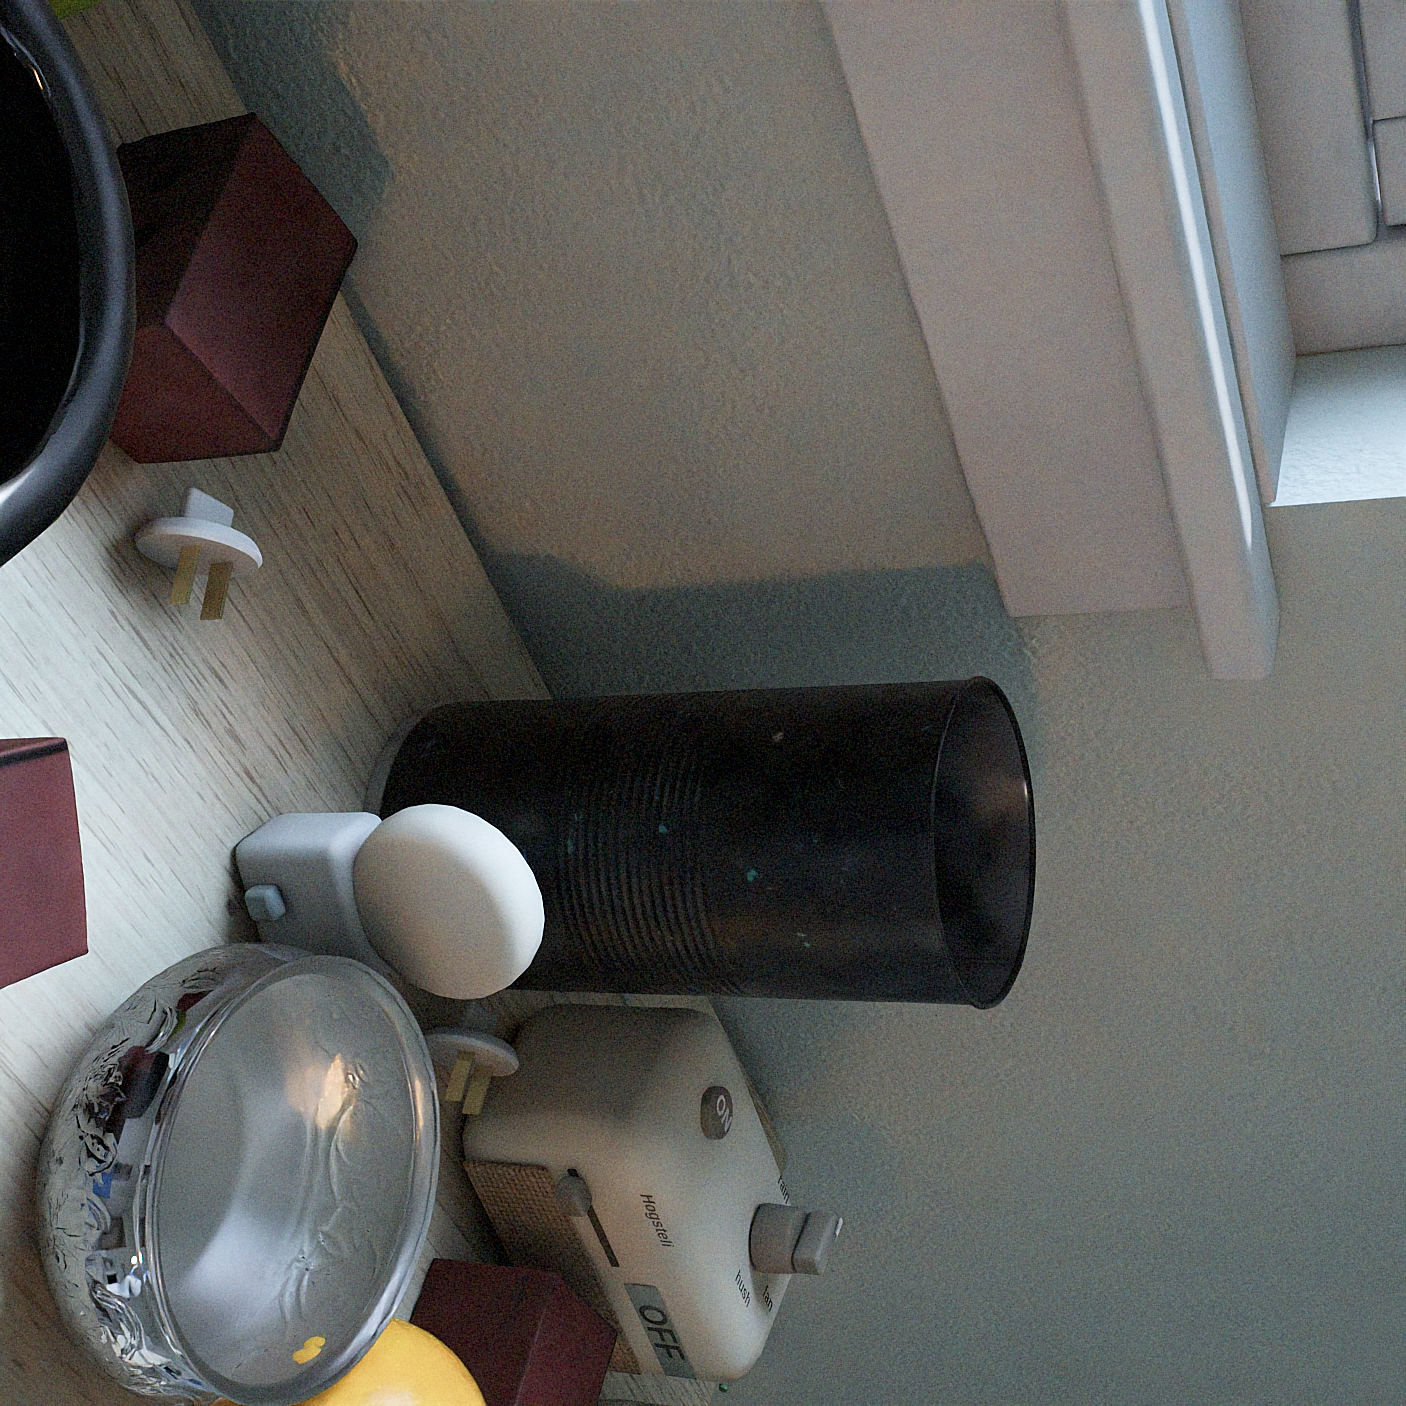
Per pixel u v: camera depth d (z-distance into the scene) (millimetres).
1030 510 577
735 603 660
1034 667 639
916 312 539
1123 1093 794
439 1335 586
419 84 550
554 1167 601
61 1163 429
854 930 519
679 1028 628
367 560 596
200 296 457
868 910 515
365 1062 532
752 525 632
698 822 536
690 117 531
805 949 529
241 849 526
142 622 502
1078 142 488
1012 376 545
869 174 527
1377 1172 781
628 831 545
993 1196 881
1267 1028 737
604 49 524
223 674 531
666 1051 619
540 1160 603
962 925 592
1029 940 742
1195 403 507
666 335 587
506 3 523
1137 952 728
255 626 545
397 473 614
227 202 469
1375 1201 795
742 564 646
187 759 515
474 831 500
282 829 529
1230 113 524
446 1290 597
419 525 624
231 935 528
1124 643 620
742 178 540
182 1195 503
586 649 699
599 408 616
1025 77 480
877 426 588
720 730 551
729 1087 633
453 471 655
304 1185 529
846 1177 908
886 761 519
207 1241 511
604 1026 638
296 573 563
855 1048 829
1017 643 634
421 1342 506
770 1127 858
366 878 511
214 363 460
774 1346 1058
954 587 625
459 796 574
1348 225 587
